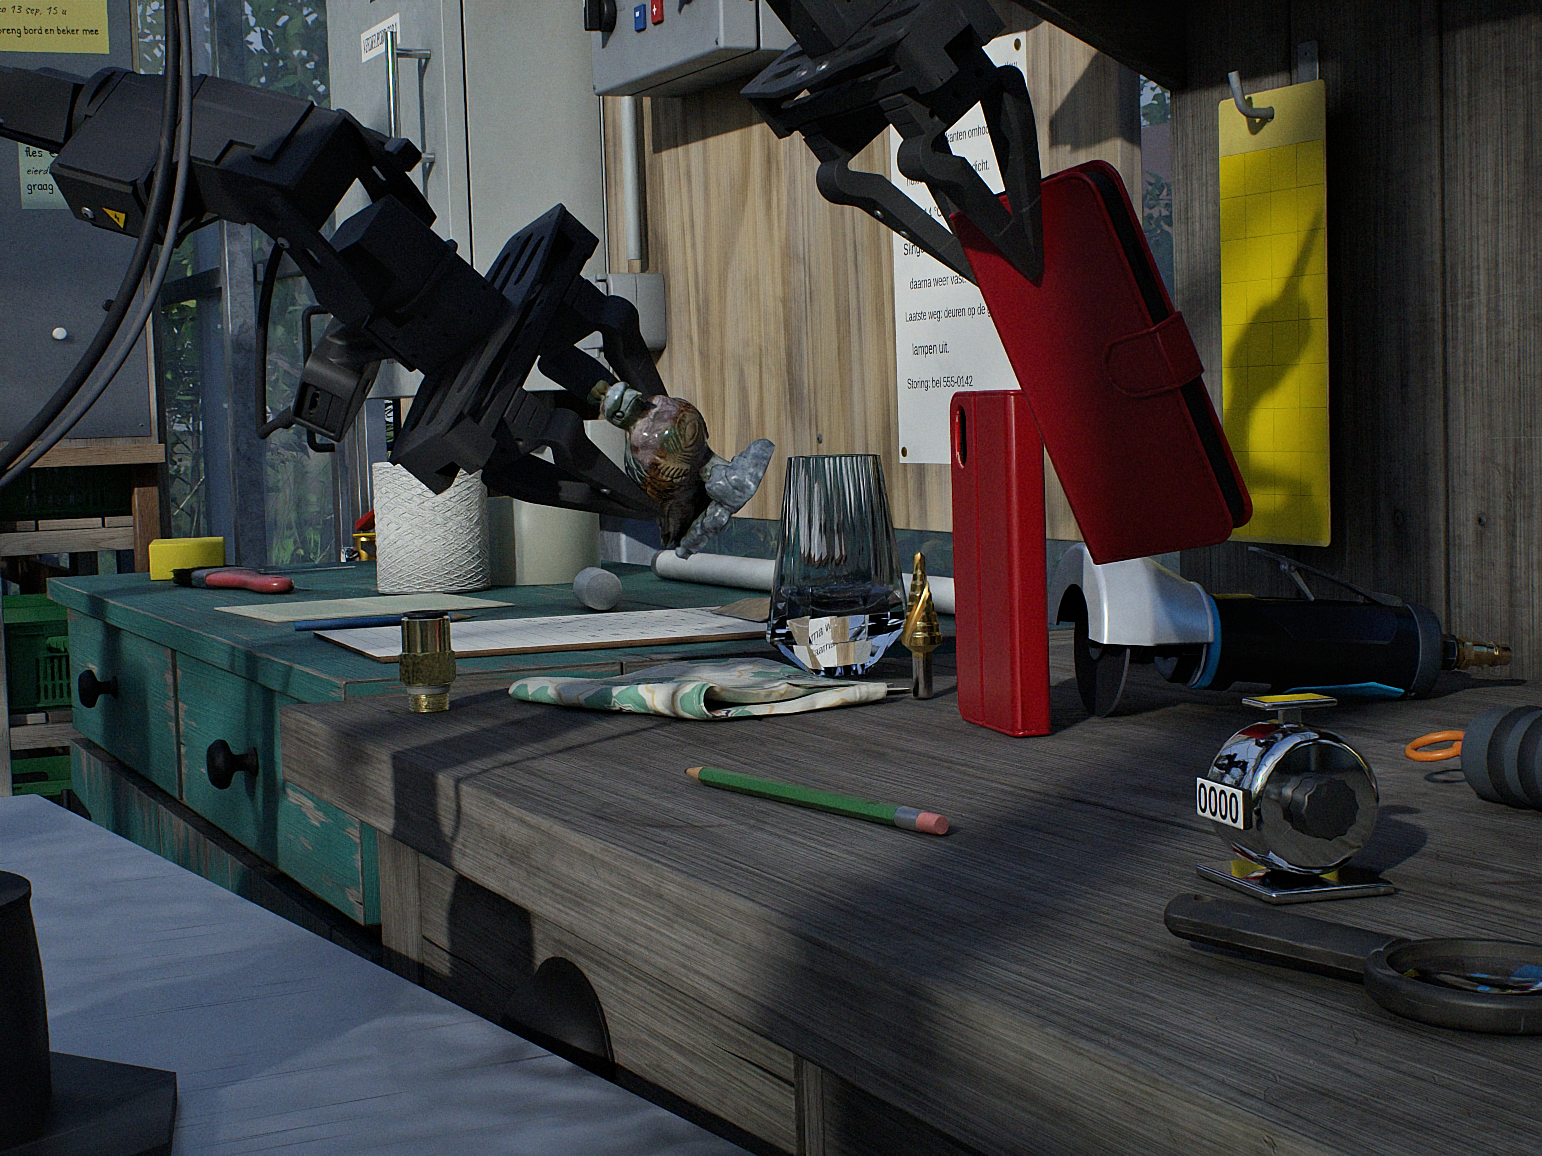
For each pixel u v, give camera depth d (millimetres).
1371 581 1380
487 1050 900
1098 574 1136
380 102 2630
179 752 2014
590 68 2478
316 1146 788
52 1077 847
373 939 1515
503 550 2197
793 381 2111
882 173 1938
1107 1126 573
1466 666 1202
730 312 2226
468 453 1057
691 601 1949
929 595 1256
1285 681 1170
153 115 1073
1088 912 731
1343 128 1379
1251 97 1409
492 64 2438
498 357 1118
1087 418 981
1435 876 766
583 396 1160
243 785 1778
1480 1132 504
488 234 2445
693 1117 927
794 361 2107
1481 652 1201
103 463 4584
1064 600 1205
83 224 4606
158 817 2091
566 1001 1023
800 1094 842
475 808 1013
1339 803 734
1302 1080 546
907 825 874
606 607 1877
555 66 2463
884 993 676
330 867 1553
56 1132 781
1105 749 1064
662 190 2357
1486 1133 503
